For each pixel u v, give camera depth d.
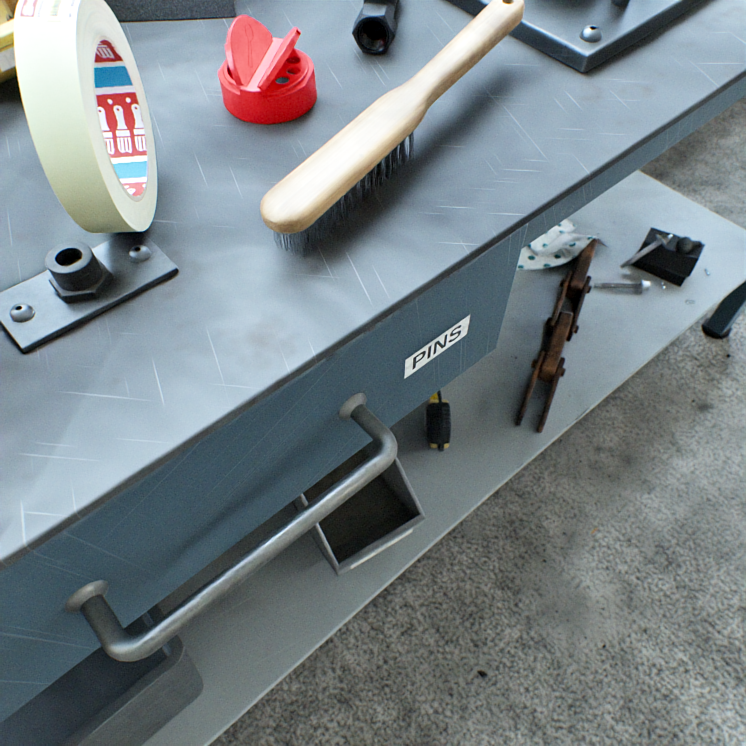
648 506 1.250
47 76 0.296
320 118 0.452
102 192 0.321
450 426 0.994
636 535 1.218
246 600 0.906
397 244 0.383
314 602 0.904
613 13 0.497
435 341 0.432
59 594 0.329
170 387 0.325
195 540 0.389
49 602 0.328
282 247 0.377
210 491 0.363
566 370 1.125
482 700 1.063
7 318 0.346
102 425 0.313
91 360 0.335
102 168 0.315
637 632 1.122
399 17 0.526
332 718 1.049
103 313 0.353
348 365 0.375
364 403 0.412
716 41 0.498
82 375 0.330
